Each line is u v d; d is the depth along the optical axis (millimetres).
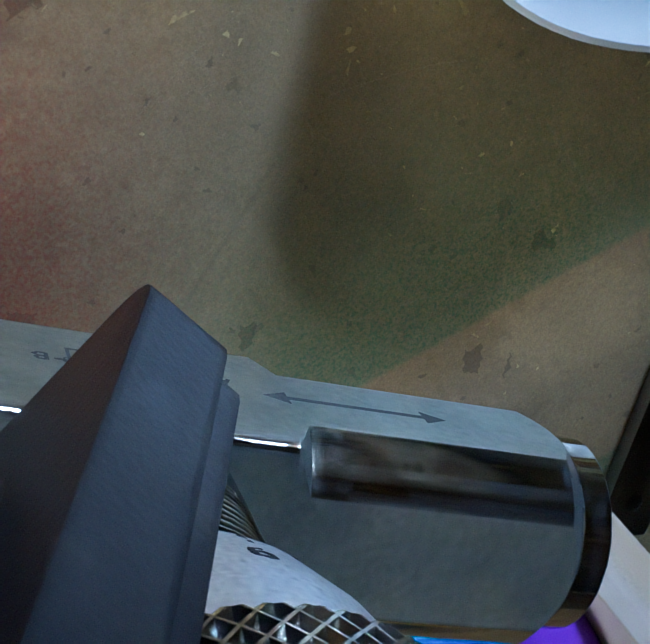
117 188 236
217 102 238
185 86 234
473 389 301
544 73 270
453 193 273
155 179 239
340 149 255
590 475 120
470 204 276
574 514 115
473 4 255
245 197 250
